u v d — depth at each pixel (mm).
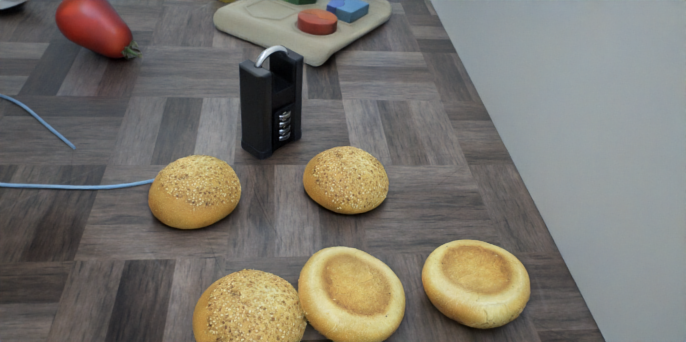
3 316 385
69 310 393
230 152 540
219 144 548
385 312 375
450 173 542
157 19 740
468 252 418
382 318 371
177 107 590
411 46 737
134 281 416
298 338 374
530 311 423
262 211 482
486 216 499
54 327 382
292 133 545
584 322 419
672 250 339
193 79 635
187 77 637
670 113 341
